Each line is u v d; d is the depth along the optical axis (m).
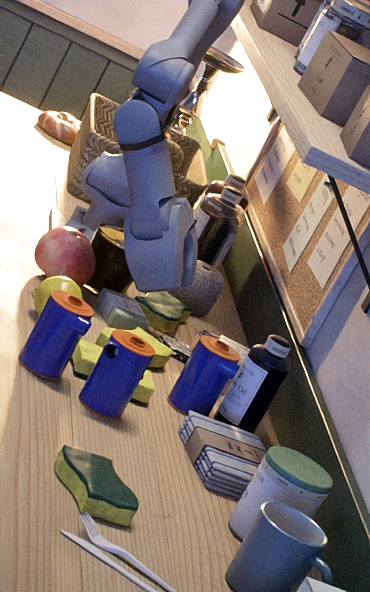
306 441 2.331
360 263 2.356
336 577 2.047
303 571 1.928
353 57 2.326
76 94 4.026
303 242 2.734
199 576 1.932
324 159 2.134
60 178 3.104
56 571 1.781
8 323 2.342
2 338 2.283
